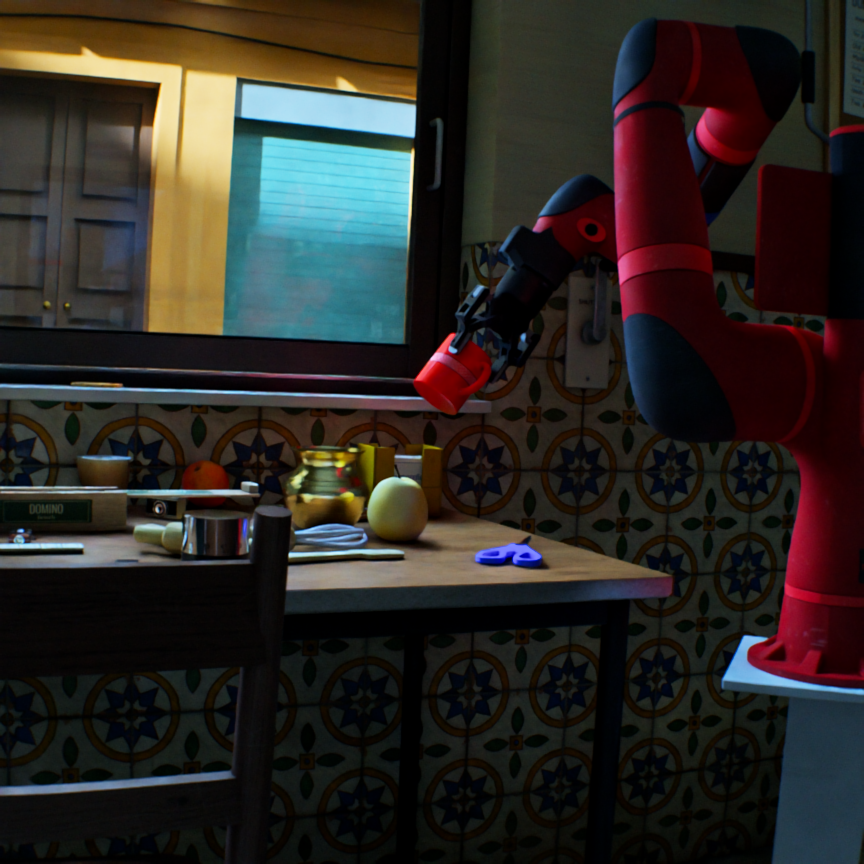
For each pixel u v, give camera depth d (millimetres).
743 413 1278
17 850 1800
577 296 2121
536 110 2077
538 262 1746
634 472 2208
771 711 2387
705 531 2284
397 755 2056
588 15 2106
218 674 1917
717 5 2219
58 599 729
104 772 1851
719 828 2357
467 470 2071
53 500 1484
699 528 2278
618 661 1384
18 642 720
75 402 1797
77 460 1709
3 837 747
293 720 1975
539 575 1337
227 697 1926
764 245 1268
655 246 1293
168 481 1864
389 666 2038
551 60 2082
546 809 2186
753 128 1457
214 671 1914
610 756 1390
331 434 1967
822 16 2326
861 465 1253
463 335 1744
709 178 1549
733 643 2332
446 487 2057
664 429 1295
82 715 1832
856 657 1242
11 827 749
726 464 2293
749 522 2326
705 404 1262
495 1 2055
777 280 1273
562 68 2092
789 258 1275
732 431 1294
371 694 2028
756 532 2335
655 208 1302
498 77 2043
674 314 1273
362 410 1986
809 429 1313
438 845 2101
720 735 2338
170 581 761
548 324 2115
